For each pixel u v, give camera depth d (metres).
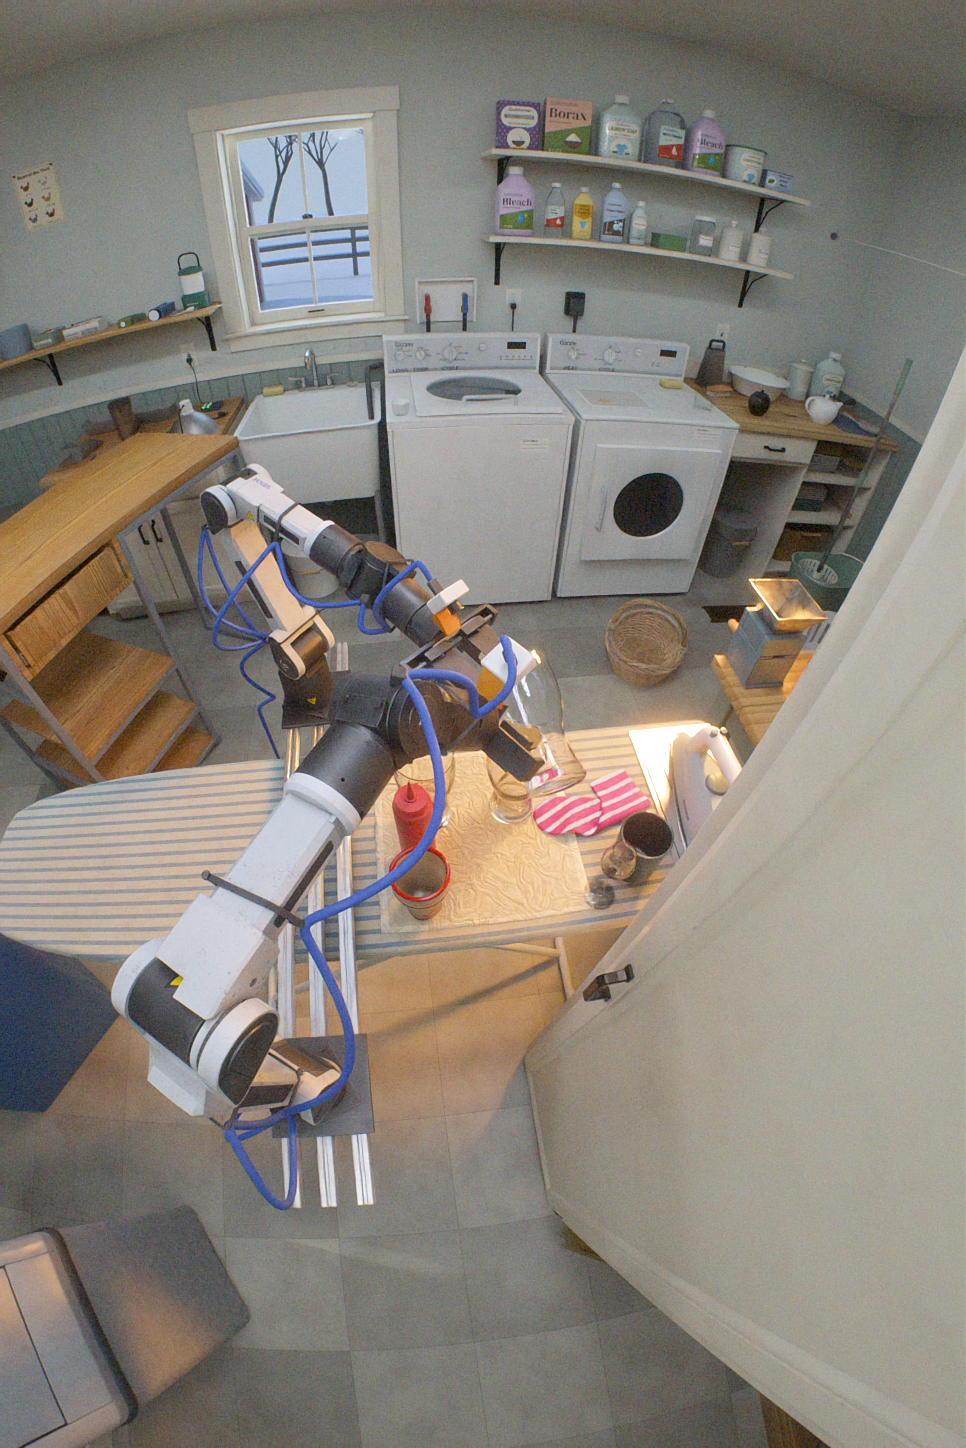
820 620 0.937
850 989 0.217
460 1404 0.805
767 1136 0.275
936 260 1.525
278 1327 0.911
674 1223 0.403
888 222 1.672
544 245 1.889
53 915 0.758
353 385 2.257
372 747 0.376
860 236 1.774
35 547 1.239
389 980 1.526
